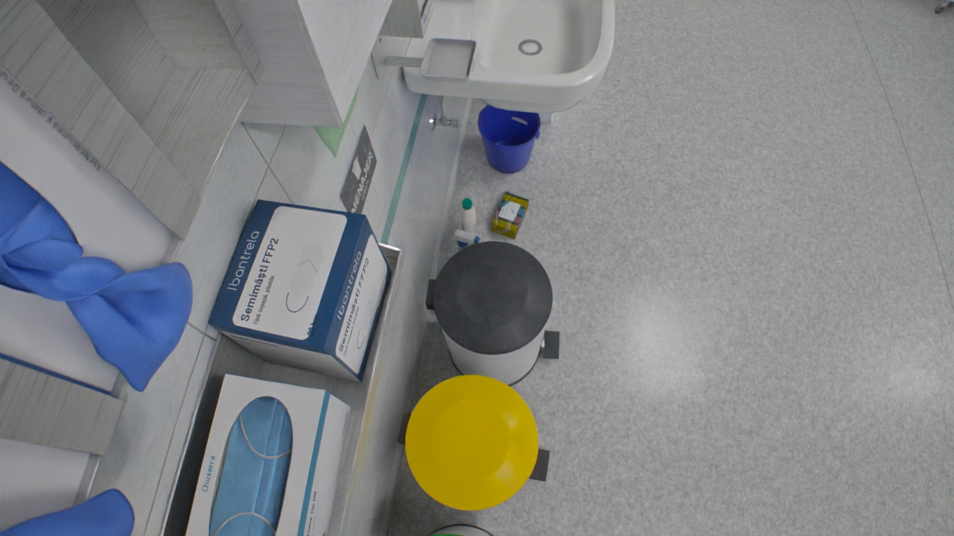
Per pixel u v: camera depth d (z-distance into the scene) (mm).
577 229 1776
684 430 1448
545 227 1783
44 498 199
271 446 455
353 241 477
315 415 445
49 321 202
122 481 341
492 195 1849
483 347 1158
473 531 1190
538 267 1247
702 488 1366
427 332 1614
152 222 270
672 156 1918
